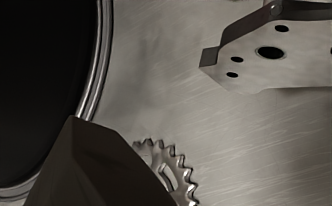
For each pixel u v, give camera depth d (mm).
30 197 151
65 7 357
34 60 341
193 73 312
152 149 319
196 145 303
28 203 150
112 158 126
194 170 301
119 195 111
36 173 392
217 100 298
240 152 283
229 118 291
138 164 129
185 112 312
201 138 302
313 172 254
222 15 304
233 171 284
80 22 363
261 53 215
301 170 258
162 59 330
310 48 203
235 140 286
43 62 345
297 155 261
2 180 400
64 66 356
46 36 345
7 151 362
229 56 220
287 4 192
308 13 188
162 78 328
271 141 272
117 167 123
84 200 112
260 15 199
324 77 221
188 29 319
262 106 278
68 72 358
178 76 319
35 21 339
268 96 277
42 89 349
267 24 194
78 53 361
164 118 322
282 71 223
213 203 290
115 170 121
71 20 358
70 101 365
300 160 260
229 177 285
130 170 124
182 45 321
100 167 119
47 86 351
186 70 316
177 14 327
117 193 112
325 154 251
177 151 312
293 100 267
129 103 343
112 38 363
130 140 338
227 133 290
